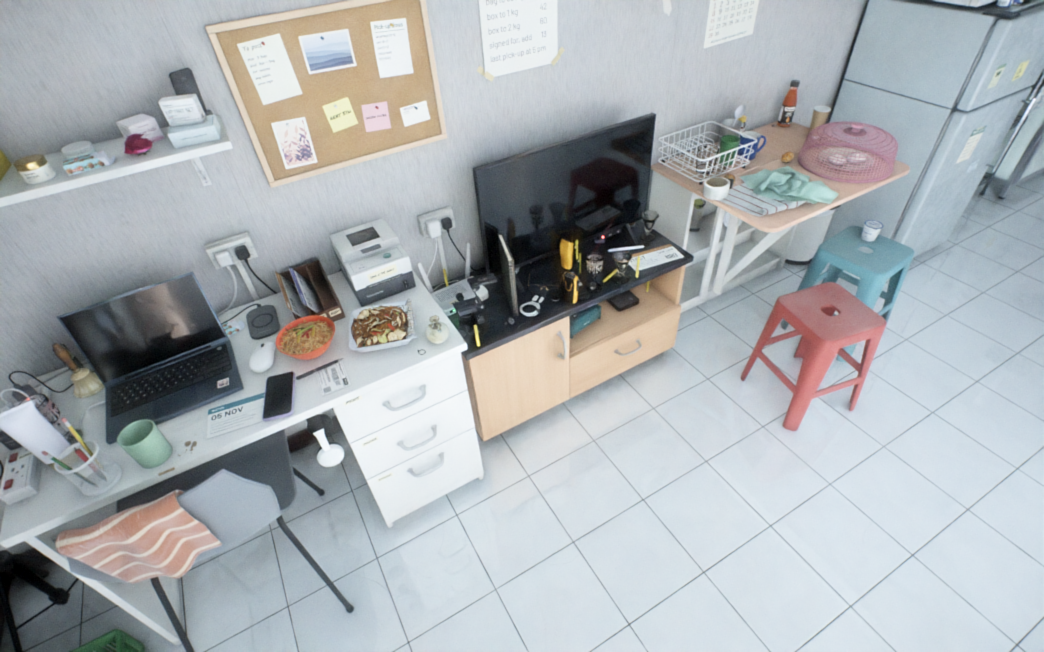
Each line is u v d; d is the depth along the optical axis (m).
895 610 1.599
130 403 1.382
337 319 1.597
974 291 2.618
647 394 2.273
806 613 1.609
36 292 1.417
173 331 1.465
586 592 1.694
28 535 1.155
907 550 1.726
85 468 1.229
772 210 1.902
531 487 1.982
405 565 1.796
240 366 1.480
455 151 1.792
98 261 1.449
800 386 1.972
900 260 2.118
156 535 1.123
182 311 1.460
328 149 1.573
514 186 1.772
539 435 2.152
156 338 1.451
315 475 2.081
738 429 2.112
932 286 2.666
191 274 1.442
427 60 1.570
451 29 1.565
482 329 1.826
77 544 1.060
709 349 2.444
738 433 2.098
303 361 1.479
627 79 1.974
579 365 2.103
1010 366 2.258
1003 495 1.842
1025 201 3.173
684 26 1.968
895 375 2.262
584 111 1.959
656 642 1.577
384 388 1.473
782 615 1.609
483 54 1.648
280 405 1.347
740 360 2.382
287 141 1.502
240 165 1.490
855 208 2.734
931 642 1.532
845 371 2.296
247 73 1.367
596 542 1.812
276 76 1.400
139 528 1.091
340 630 1.658
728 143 2.088
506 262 1.759
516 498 1.952
